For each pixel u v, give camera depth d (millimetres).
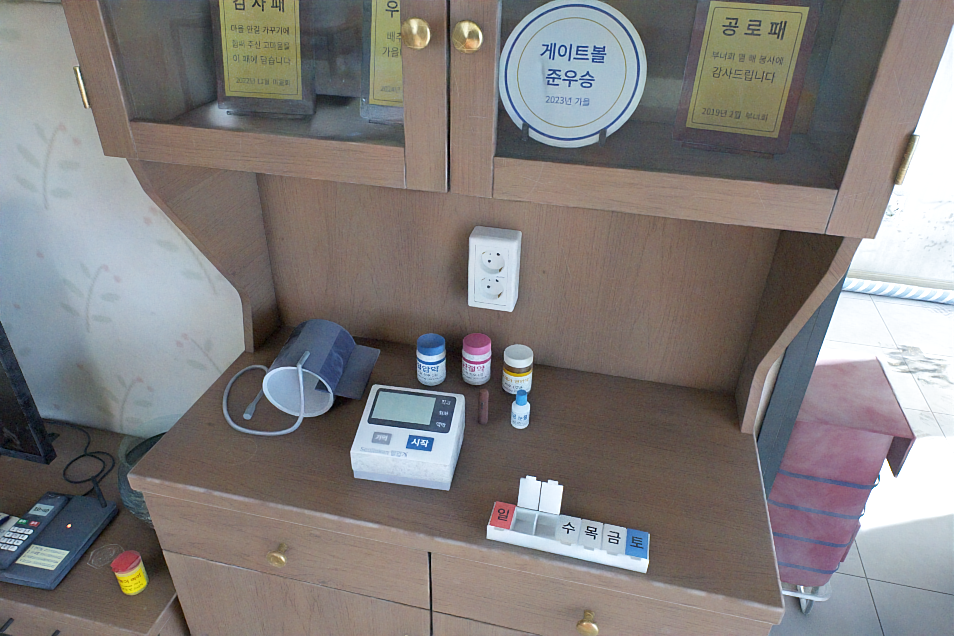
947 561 1805
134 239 1216
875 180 597
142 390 1422
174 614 1181
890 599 1701
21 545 1195
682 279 994
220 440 956
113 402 1464
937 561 1804
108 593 1159
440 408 914
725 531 837
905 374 2534
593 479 908
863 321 2856
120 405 1464
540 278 1048
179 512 938
